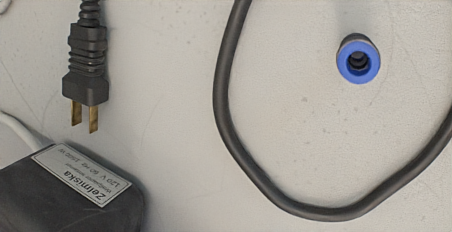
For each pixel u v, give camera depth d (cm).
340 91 11.4
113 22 14.3
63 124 17.8
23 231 11.6
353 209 11.9
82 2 13.4
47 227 11.6
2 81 19.5
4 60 18.8
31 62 17.5
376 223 12.2
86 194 14.0
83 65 14.1
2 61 18.9
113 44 14.6
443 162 10.4
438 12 9.1
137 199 15.3
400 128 10.8
